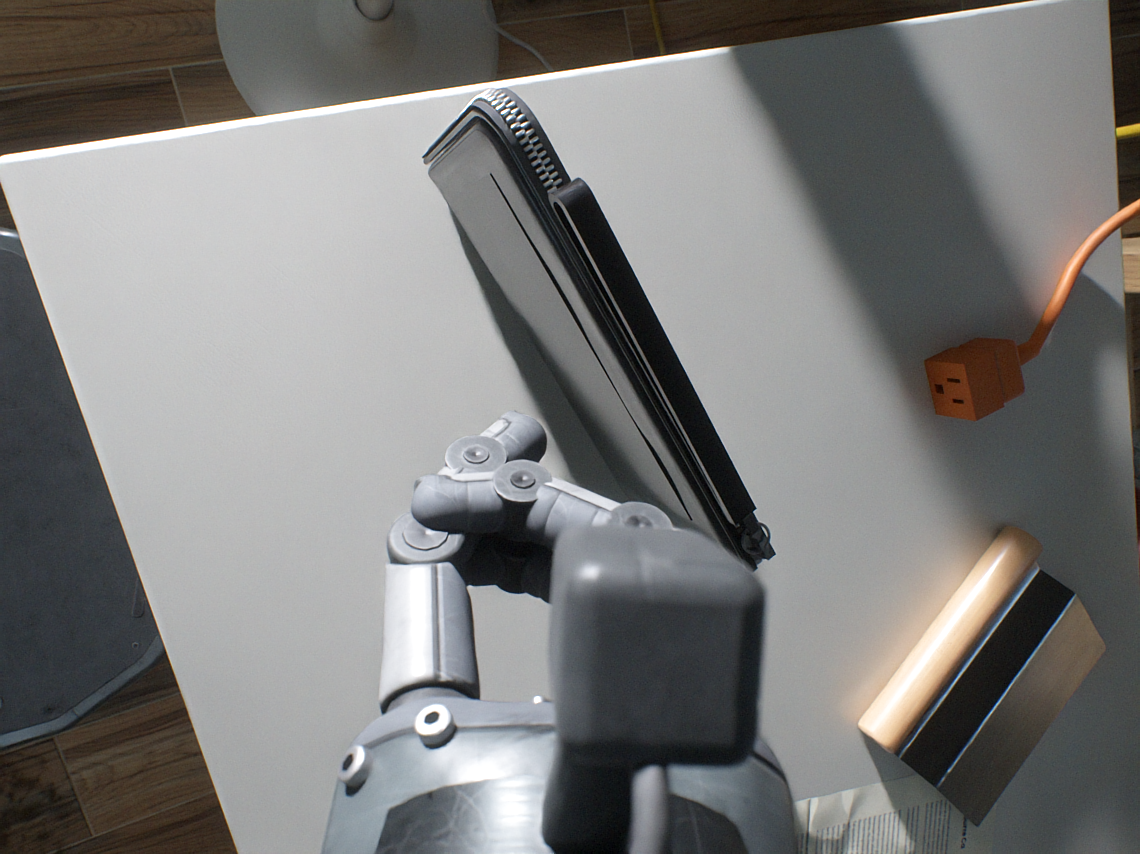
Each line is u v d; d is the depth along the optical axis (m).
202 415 0.337
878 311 0.442
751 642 0.068
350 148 0.341
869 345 0.444
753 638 0.068
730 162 0.400
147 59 0.944
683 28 1.155
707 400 0.415
